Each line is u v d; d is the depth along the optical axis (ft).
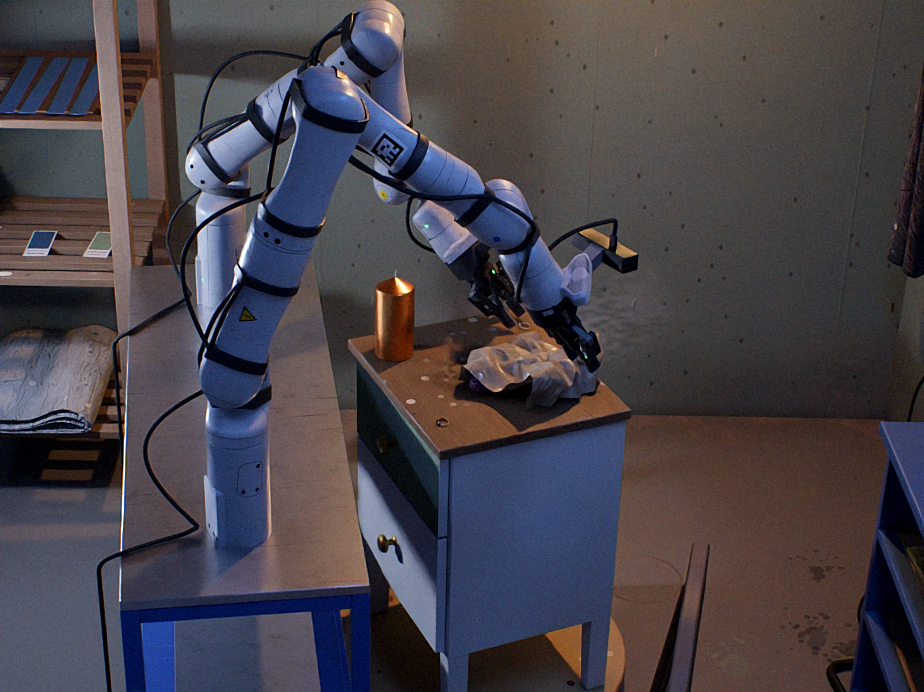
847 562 12.278
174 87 12.678
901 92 12.737
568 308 8.545
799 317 13.599
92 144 12.881
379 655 11.004
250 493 8.485
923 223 11.944
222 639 9.628
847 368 13.816
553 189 13.077
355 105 7.501
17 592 11.727
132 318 10.723
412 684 10.764
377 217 13.174
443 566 9.875
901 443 8.868
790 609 11.779
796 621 11.664
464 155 12.943
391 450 10.218
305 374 10.164
